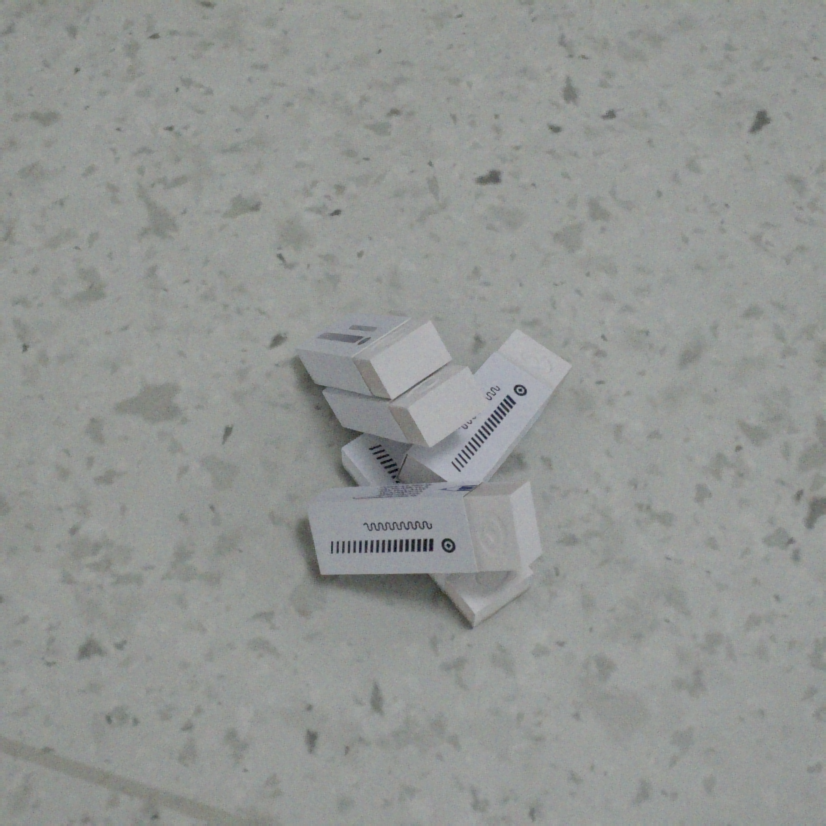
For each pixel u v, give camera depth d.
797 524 0.413
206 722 0.386
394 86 0.499
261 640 0.397
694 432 0.429
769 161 0.481
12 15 0.518
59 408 0.435
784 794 0.374
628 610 0.401
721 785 0.376
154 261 0.463
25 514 0.418
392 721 0.385
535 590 0.404
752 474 0.422
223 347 0.446
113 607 0.403
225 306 0.454
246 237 0.467
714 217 0.469
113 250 0.465
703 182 0.476
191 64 0.505
